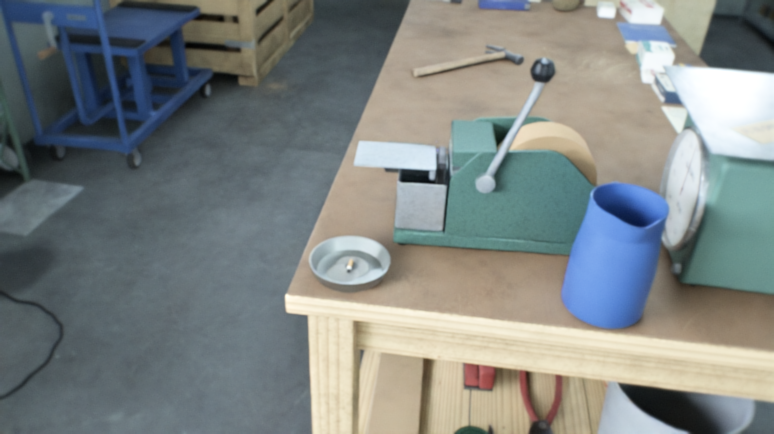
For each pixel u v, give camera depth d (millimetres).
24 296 2158
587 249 833
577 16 2207
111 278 2256
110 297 2170
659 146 1354
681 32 3346
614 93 1604
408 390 1488
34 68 3105
